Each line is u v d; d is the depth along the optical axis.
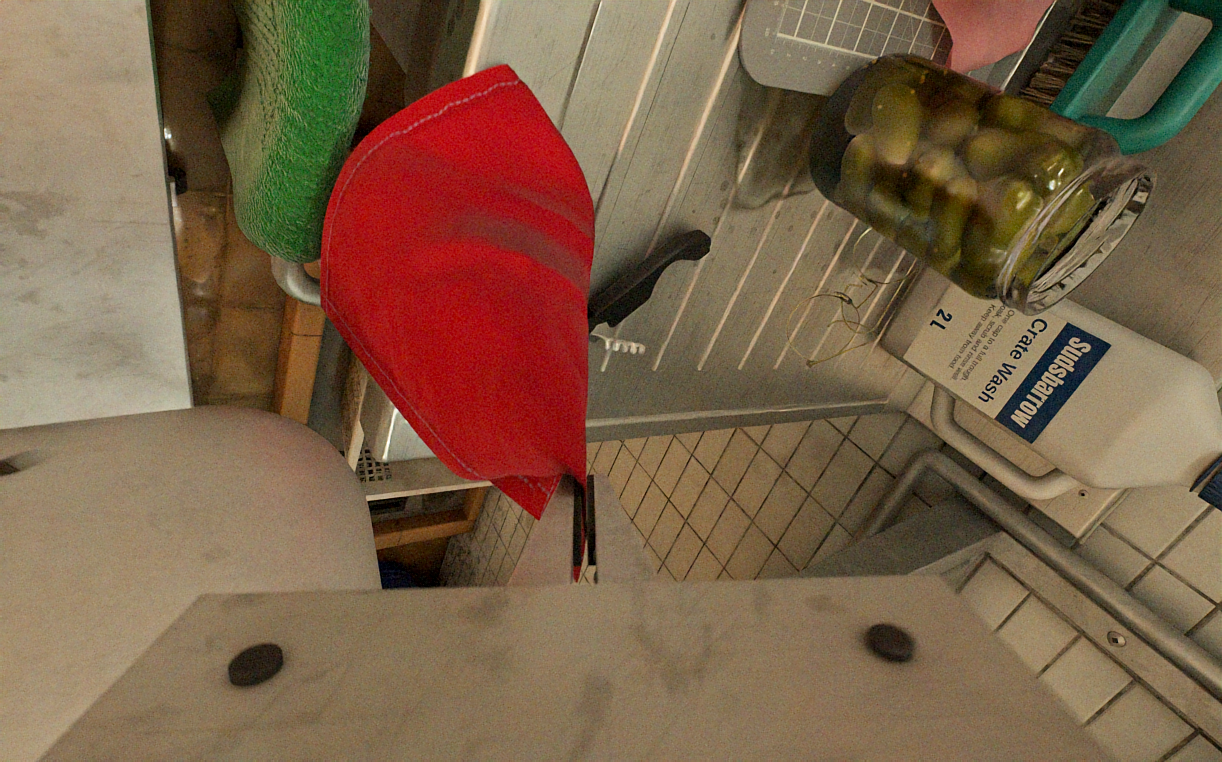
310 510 0.190
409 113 0.248
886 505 0.703
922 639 0.085
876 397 0.651
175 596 0.155
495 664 0.080
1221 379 0.503
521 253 0.214
